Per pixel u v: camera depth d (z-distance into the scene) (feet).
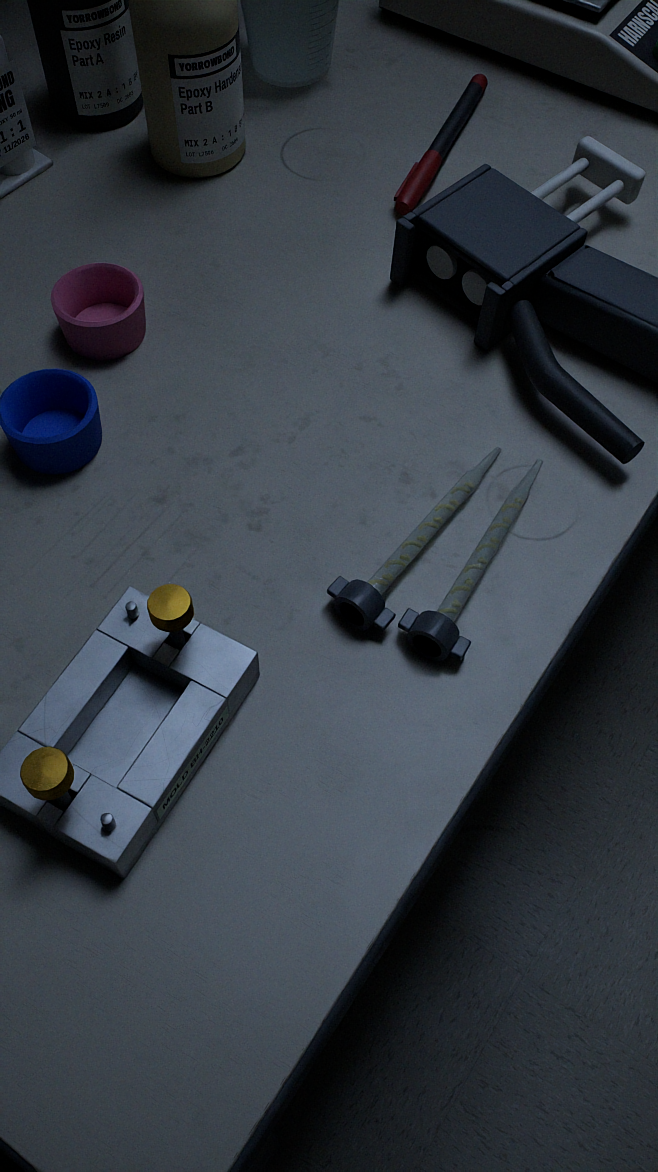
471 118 2.068
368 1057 3.839
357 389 1.677
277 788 1.313
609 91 2.071
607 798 4.383
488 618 1.450
